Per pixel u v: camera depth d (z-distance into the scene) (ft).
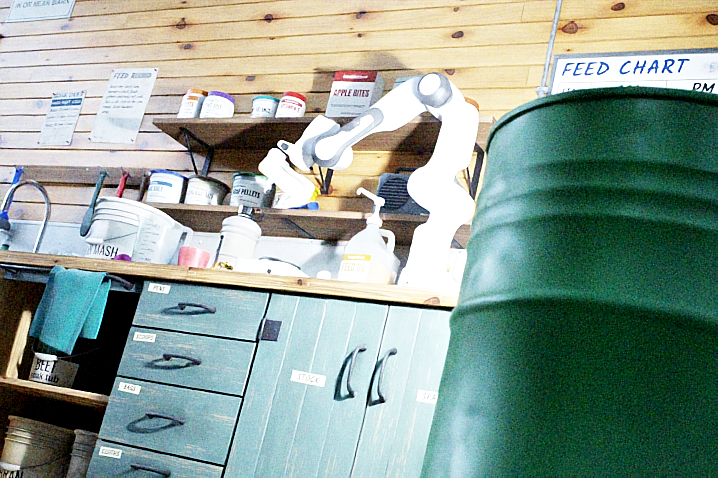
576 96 4.709
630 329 4.216
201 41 14.445
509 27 12.004
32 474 11.261
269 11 13.994
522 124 4.969
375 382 8.882
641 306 4.215
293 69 13.395
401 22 12.810
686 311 4.184
